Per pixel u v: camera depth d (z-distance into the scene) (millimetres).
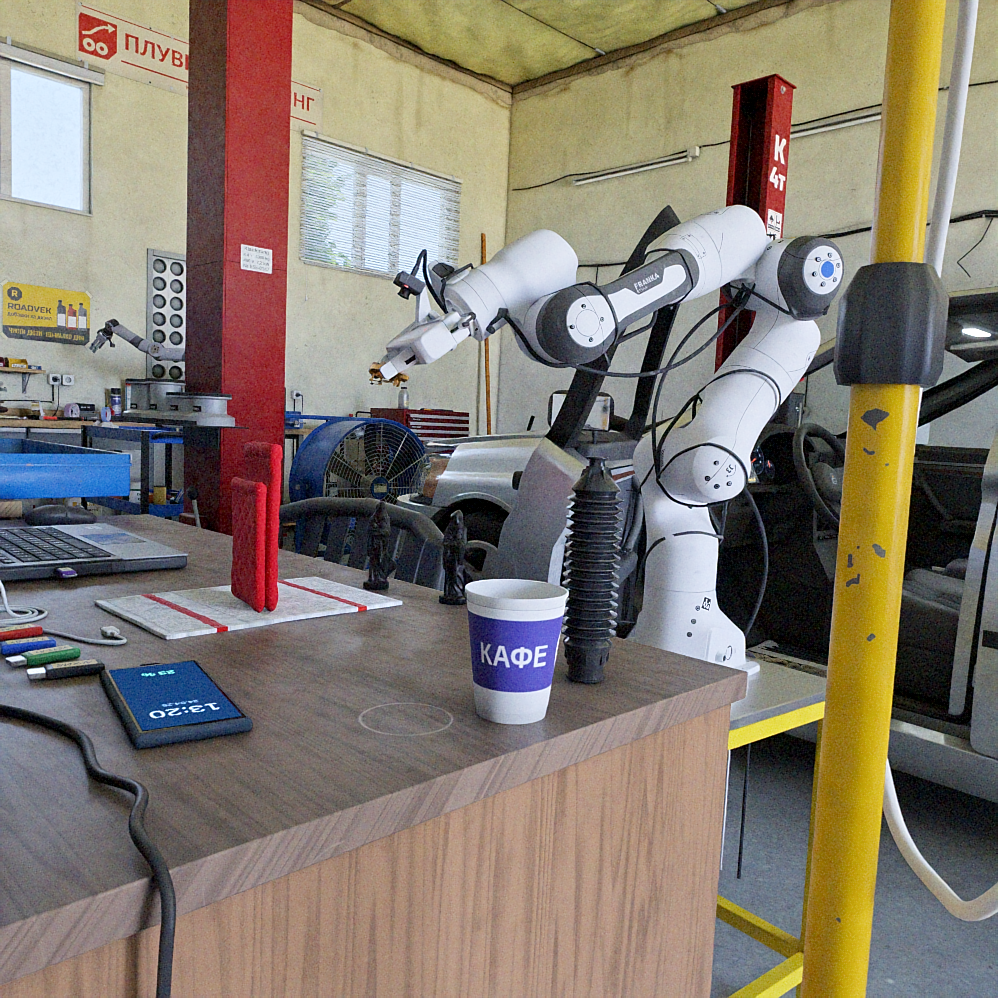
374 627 858
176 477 6219
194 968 407
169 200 5989
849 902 346
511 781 550
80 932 363
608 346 1125
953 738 1985
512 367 8292
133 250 5849
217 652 743
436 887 516
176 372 6180
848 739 342
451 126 7705
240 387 2544
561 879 604
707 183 6701
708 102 6672
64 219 5525
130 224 5819
